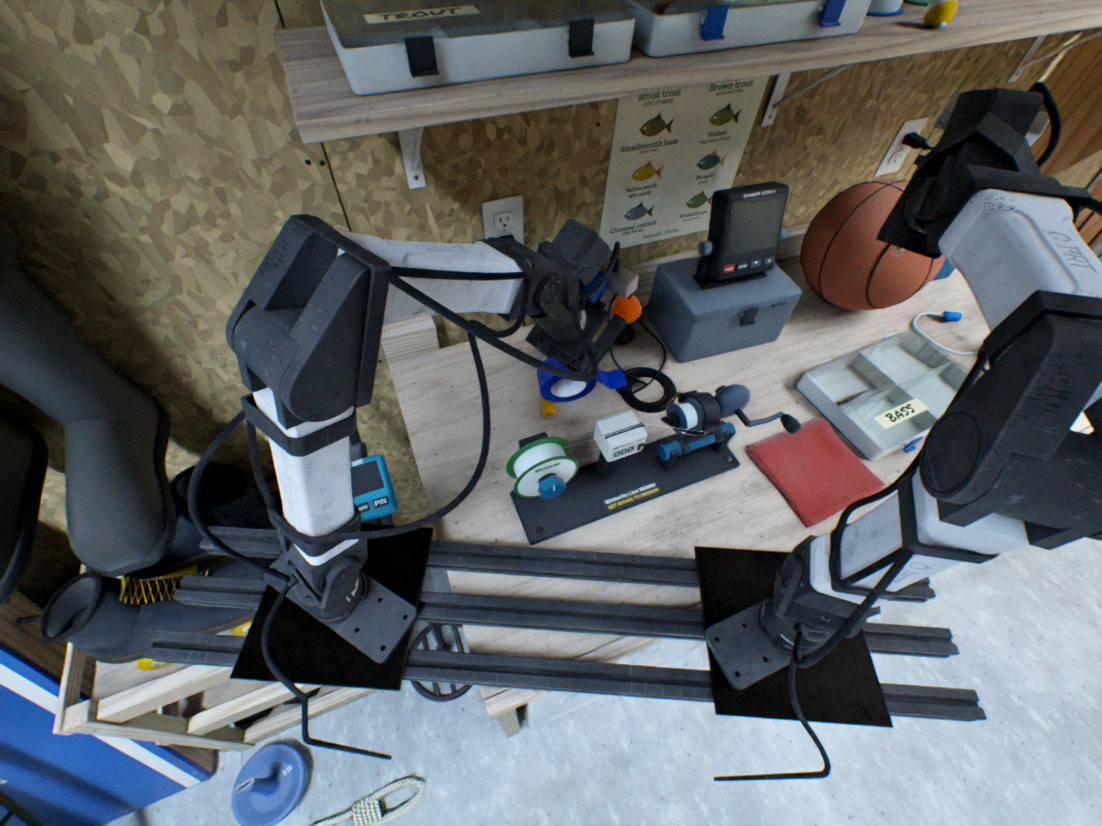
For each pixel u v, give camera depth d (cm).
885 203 83.9
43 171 55.4
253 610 86.2
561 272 52.4
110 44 50.0
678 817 121.6
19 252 54.6
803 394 88.7
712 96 79.8
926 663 144.1
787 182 101.0
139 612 77.3
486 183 76.4
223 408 89.4
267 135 60.9
